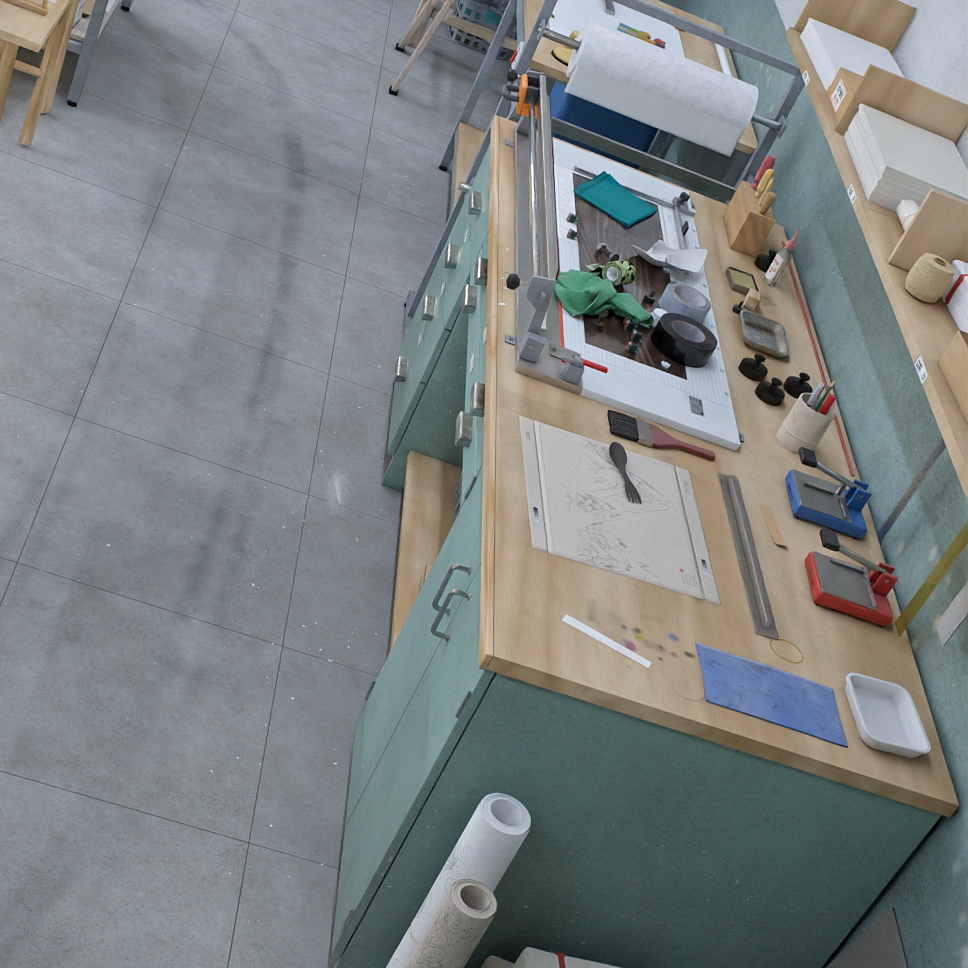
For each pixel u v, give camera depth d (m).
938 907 2.816
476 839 2.747
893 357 3.709
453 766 2.828
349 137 6.157
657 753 2.804
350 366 4.903
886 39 4.305
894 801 2.856
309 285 5.184
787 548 3.290
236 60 6.310
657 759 2.811
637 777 2.835
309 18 6.928
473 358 3.704
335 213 5.634
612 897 2.997
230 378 4.612
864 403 3.775
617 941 3.060
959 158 3.661
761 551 3.243
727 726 2.764
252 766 3.504
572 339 3.594
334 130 6.155
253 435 4.442
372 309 5.218
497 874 2.782
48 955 2.959
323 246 5.419
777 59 4.704
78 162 5.234
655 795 2.857
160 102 5.785
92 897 3.092
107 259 4.852
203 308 4.843
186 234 5.140
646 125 6.217
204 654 3.713
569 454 3.251
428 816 2.893
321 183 5.771
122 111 5.622
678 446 3.428
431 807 2.881
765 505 3.390
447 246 4.446
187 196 5.332
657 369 3.637
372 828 3.111
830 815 2.877
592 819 2.891
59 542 3.819
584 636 2.807
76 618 3.648
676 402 3.551
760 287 4.257
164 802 3.336
